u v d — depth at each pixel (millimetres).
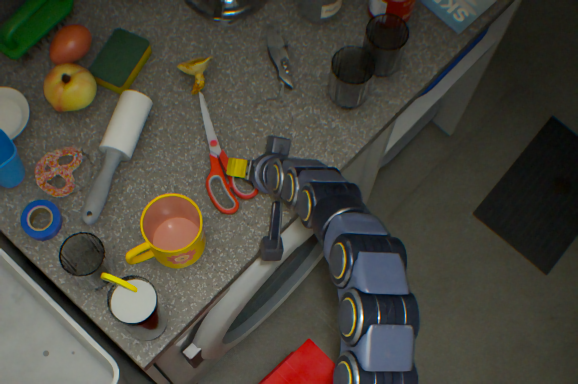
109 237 1261
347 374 705
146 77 1299
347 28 1291
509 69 2206
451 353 2097
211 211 1257
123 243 1258
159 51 1304
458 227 2146
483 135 2181
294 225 1476
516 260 2123
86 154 1285
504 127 2181
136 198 1268
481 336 2099
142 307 1105
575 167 2146
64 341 1601
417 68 1273
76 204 1273
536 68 2202
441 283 2126
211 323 1537
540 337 2088
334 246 736
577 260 2112
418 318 702
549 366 2075
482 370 2086
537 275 2113
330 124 1267
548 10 2228
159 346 1231
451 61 1287
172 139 1279
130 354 1232
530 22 2225
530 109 2184
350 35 1288
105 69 1271
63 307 2181
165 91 1293
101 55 1275
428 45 1278
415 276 2134
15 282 1625
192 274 1244
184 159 1273
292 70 1285
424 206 2160
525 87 2195
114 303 1109
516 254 2125
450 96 2015
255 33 1299
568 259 2114
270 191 958
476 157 2172
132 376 2141
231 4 1258
